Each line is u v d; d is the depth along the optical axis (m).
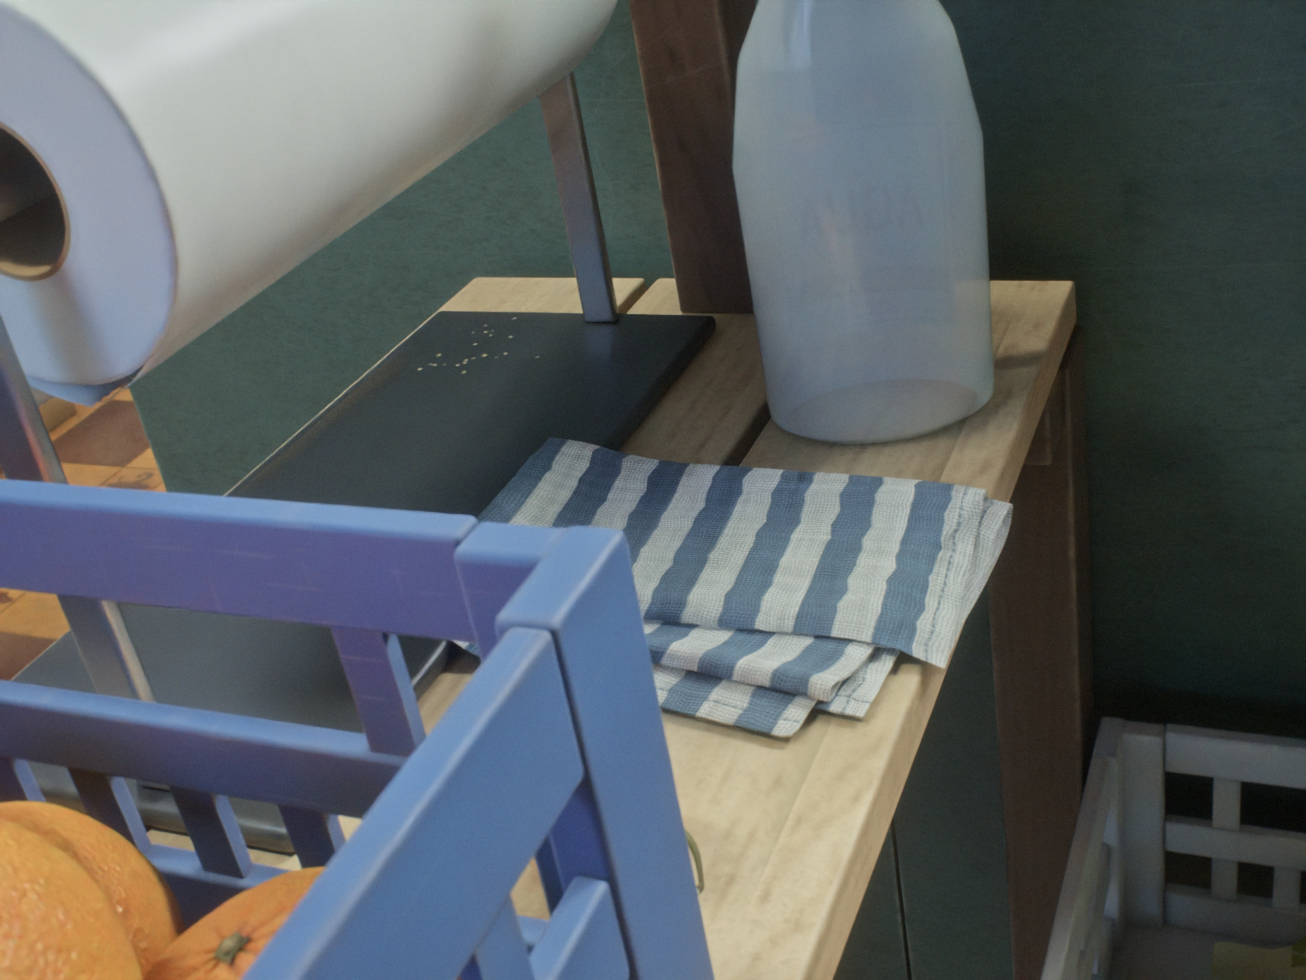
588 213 0.625
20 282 0.367
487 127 0.510
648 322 0.644
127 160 0.335
